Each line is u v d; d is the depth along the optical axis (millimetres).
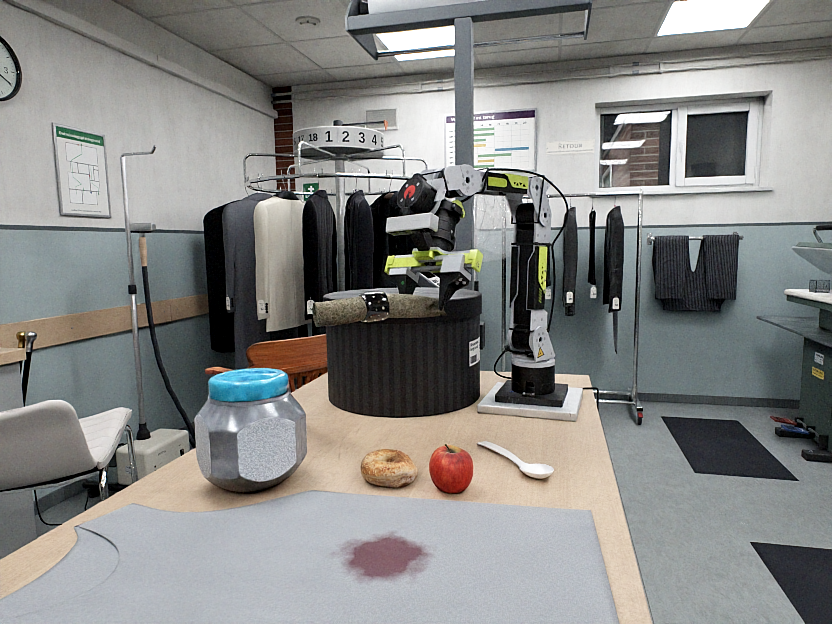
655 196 4176
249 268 3250
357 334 1155
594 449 960
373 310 886
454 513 731
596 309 4373
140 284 3299
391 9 1701
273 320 3084
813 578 2045
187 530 697
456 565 613
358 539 670
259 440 775
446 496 790
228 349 3743
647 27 3572
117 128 3111
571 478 844
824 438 3167
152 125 3380
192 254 3769
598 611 532
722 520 2495
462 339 1188
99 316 2979
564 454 940
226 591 573
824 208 3924
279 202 3085
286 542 666
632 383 4373
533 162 4347
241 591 573
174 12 3235
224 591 573
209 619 530
